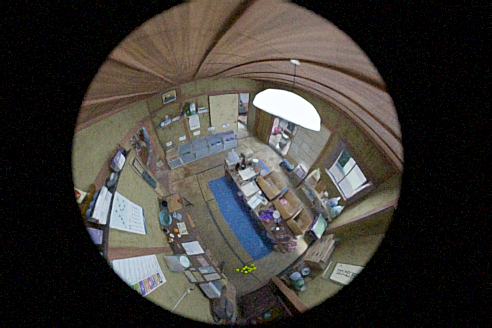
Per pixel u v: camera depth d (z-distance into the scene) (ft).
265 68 1.965
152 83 1.069
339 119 2.294
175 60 0.560
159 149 5.934
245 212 5.776
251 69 2.520
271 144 11.417
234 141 9.995
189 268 1.050
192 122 7.227
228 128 9.864
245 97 16.711
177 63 0.744
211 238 4.161
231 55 1.016
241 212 5.770
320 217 3.744
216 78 5.199
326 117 3.361
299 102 0.981
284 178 7.866
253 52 0.789
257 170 6.174
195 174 7.796
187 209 5.460
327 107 2.865
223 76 5.187
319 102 3.303
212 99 6.665
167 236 2.090
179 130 6.972
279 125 13.869
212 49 0.559
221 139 9.175
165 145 6.930
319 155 5.083
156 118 4.690
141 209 1.548
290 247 2.202
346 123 1.827
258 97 1.436
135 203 1.332
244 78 6.066
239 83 6.431
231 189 7.050
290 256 2.523
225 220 5.281
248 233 4.614
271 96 1.178
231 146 10.288
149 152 9.584
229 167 6.205
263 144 11.286
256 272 1.948
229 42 0.419
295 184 7.284
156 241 1.179
